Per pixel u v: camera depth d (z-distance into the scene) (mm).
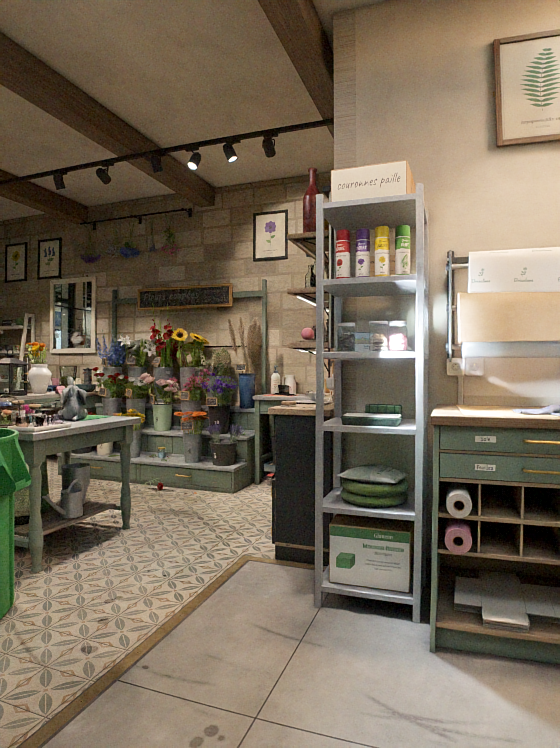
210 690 1551
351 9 2484
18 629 1891
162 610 2085
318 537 2125
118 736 1332
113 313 5466
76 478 3055
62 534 3032
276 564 2606
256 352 4795
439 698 1505
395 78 2411
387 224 2342
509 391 2246
